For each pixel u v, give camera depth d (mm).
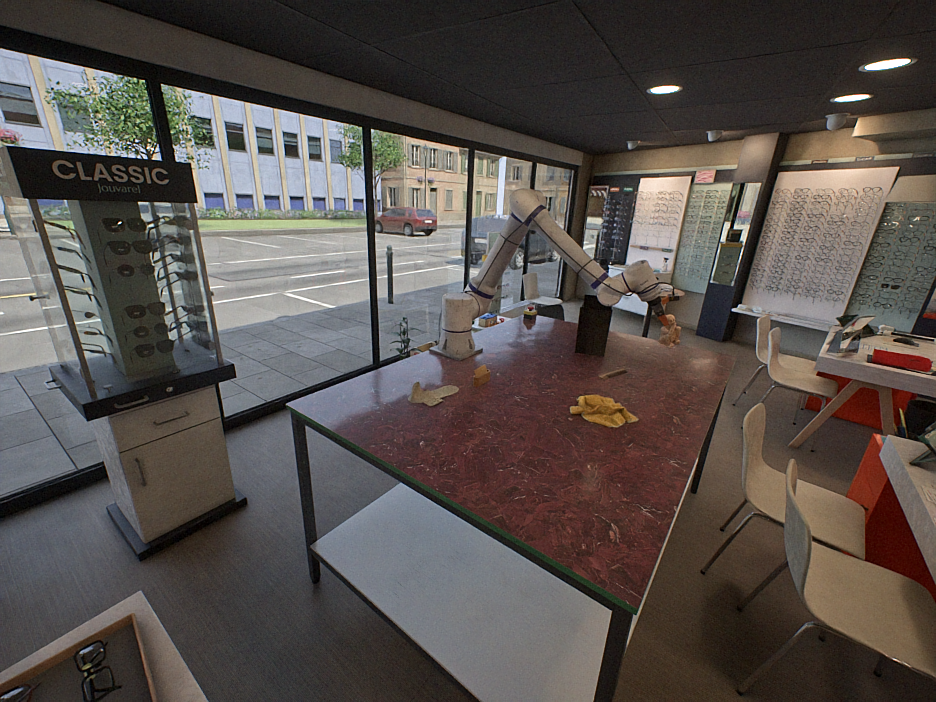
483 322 4118
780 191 4659
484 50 2394
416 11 1939
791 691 1504
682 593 1857
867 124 3797
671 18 1935
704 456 2413
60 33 1912
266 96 2698
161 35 2187
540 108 3763
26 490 2229
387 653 1569
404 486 2132
